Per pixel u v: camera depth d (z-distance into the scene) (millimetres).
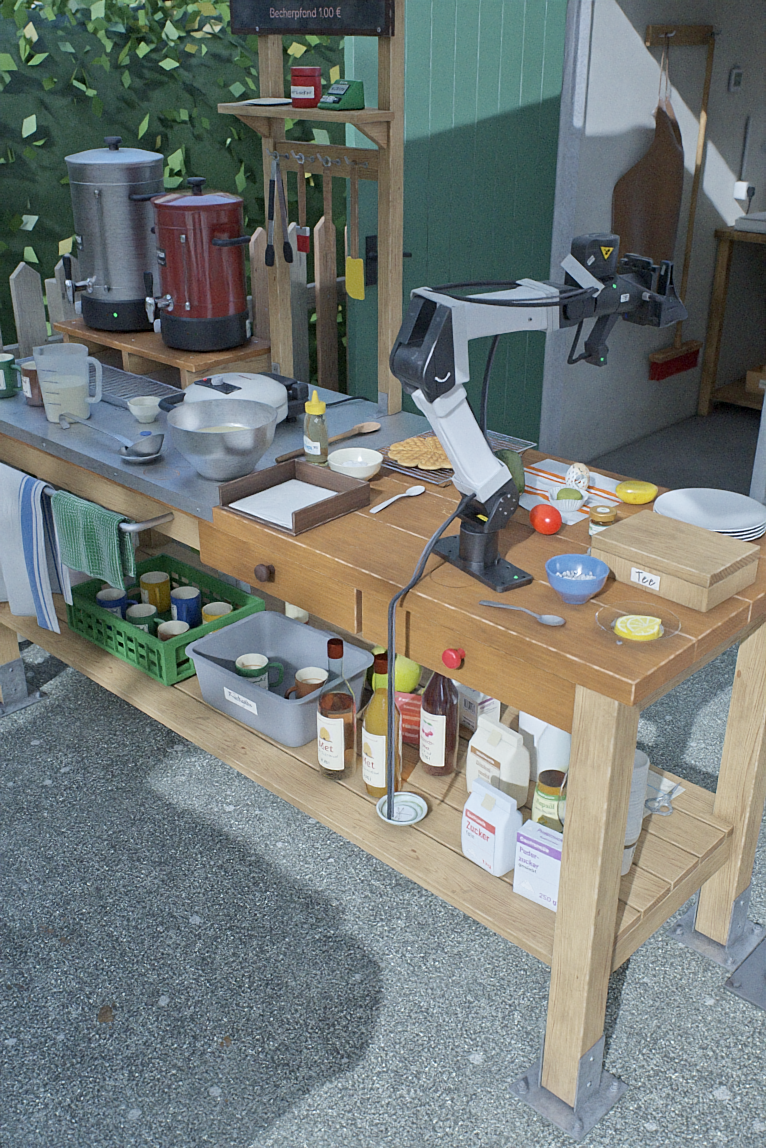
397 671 2503
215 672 2460
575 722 1651
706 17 4467
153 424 2478
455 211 3676
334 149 2409
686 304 5029
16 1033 2095
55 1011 2142
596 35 4003
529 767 2181
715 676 3240
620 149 4314
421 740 2288
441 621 1735
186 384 2651
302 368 3802
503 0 3516
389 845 2111
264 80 2474
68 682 3207
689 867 2058
